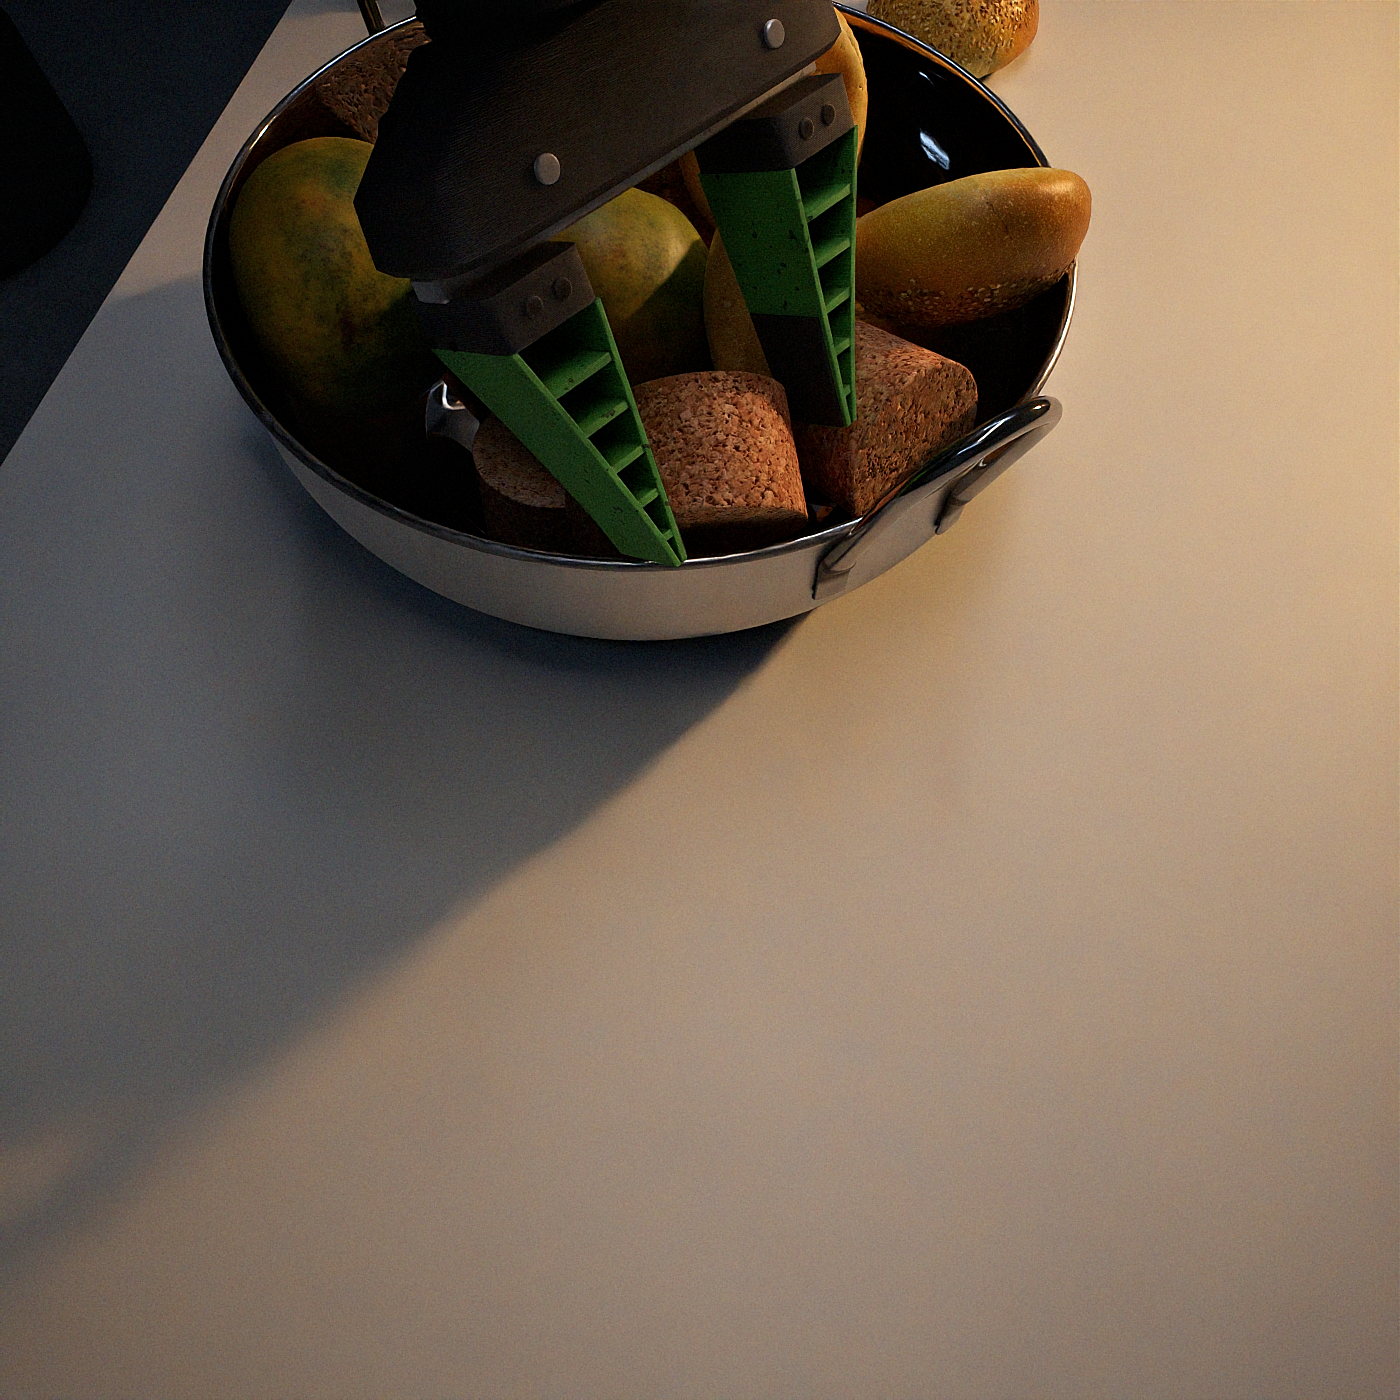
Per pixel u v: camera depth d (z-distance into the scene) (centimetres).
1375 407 47.5
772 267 32.5
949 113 45.1
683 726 40.3
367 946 36.5
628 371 38.3
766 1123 34.2
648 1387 31.1
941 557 43.7
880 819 38.7
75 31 197.7
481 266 26.7
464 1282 32.2
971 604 42.7
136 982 35.9
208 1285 32.0
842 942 36.8
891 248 36.5
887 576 43.3
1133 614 42.6
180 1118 34.1
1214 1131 34.3
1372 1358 31.6
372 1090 34.5
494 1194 33.2
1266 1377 31.4
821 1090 34.7
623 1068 34.9
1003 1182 33.6
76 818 38.4
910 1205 33.2
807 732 40.2
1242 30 59.1
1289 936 37.1
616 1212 33.0
